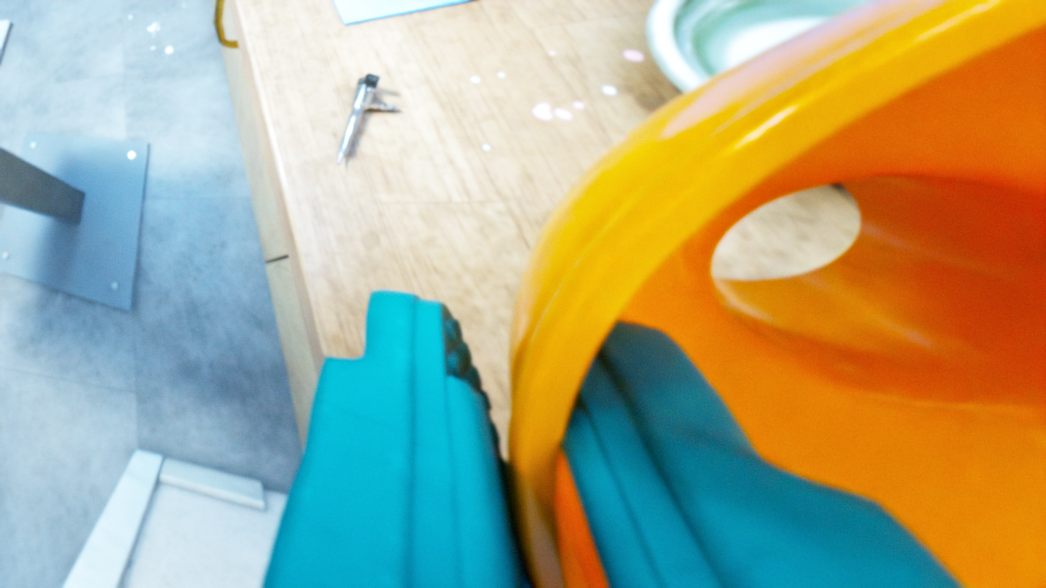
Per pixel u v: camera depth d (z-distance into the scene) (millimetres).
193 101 1141
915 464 58
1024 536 53
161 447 792
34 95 1417
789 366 65
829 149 57
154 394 839
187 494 676
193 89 1161
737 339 67
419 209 154
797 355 67
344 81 190
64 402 902
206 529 587
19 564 795
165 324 895
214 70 1163
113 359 904
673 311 67
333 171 173
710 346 66
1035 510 53
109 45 1385
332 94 189
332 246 160
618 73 149
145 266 974
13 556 805
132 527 562
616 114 144
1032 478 54
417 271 146
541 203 141
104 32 1426
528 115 154
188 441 779
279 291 581
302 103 193
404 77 179
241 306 852
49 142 1269
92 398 883
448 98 168
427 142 164
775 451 62
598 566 52
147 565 510
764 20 134
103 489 797
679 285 67
